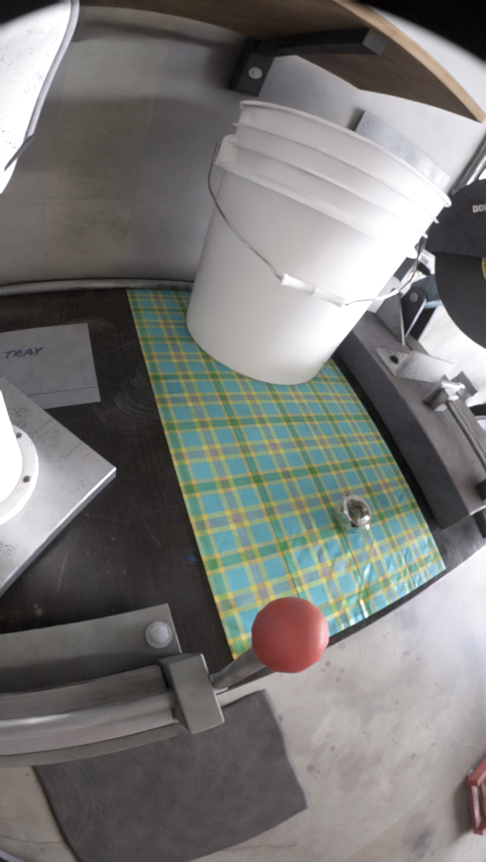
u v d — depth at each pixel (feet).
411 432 1.545
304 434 1.510
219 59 0.657
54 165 1.023
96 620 0.810
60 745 0.580
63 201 1.234
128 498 1.116
